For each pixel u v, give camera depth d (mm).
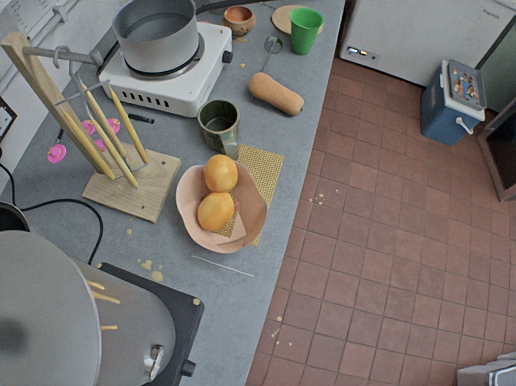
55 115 435
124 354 242
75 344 182
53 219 601
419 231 1550
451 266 1479
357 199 1612
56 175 639
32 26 557
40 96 392
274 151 670
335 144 1735
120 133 681
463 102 1462
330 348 1332
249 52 783
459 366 1280
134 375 279
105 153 641
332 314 1391
